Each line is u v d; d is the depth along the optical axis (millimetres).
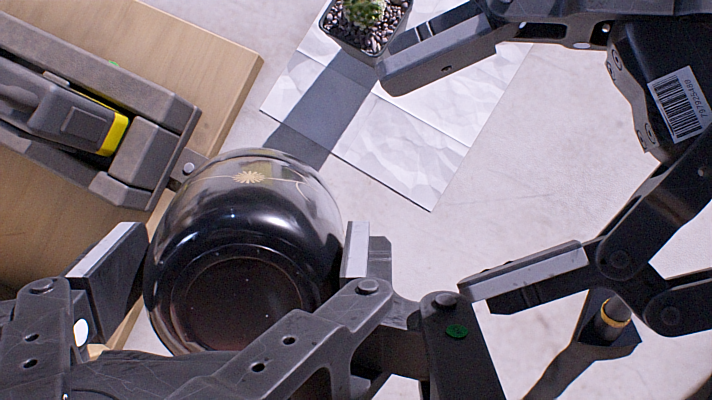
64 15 476
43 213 459
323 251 156
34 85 323
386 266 152
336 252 162
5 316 134
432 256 428
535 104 429
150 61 459
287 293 156
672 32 145
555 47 431
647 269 148
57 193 459
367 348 131
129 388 104
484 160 430
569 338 407
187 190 171
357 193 441
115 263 158
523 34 175
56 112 331
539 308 412
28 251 457
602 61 425
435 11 447
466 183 430
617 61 154
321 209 171
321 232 159
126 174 395
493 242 422
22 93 308
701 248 401
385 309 128
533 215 420
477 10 165
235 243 149
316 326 110
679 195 138
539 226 419
